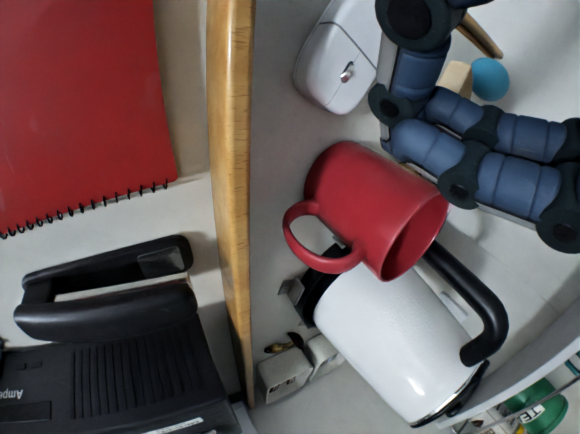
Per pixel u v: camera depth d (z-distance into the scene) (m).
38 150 0.088
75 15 0.066
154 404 0.141
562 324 0.193
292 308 0.324
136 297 0.123
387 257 0.193
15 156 0.081
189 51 0.113
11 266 0.111
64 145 0.095
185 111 0.131
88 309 0.111
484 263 0.363
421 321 0.204
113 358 0.165
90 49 0.079
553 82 0.186
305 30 0.134
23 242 0.111
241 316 0.186
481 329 0.371
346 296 0.250
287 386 0.449
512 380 0.227
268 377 0.358
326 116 0.181
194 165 0.153
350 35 0.126
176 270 0.180
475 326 0.384
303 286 0.270
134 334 0.128
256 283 0.253
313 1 0.124
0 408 0.084
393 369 0.194
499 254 0.333
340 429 0.383
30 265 0.120
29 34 0.058
